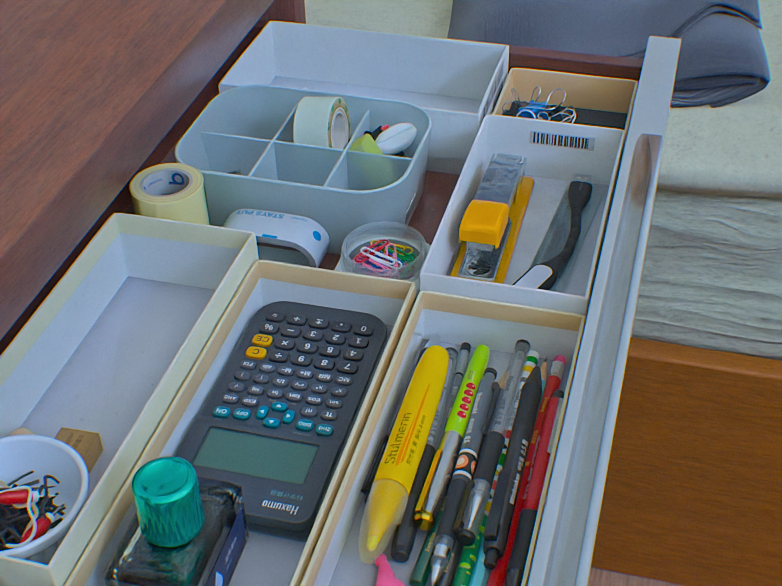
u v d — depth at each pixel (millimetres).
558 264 719
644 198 742
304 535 566
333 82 928
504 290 651
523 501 571
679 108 1058
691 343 1135
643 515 1257
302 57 922
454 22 1152
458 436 603
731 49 1059
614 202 694
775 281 1077
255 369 647
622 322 645
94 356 678
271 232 718
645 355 1125
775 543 1230
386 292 678
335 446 598
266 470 586
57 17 772
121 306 714
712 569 1280
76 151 640
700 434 1165
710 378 1117
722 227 1048
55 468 579
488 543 544
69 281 664
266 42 908
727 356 1120
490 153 814
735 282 1089
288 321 676
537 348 665
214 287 723
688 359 1118
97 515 536
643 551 1292
